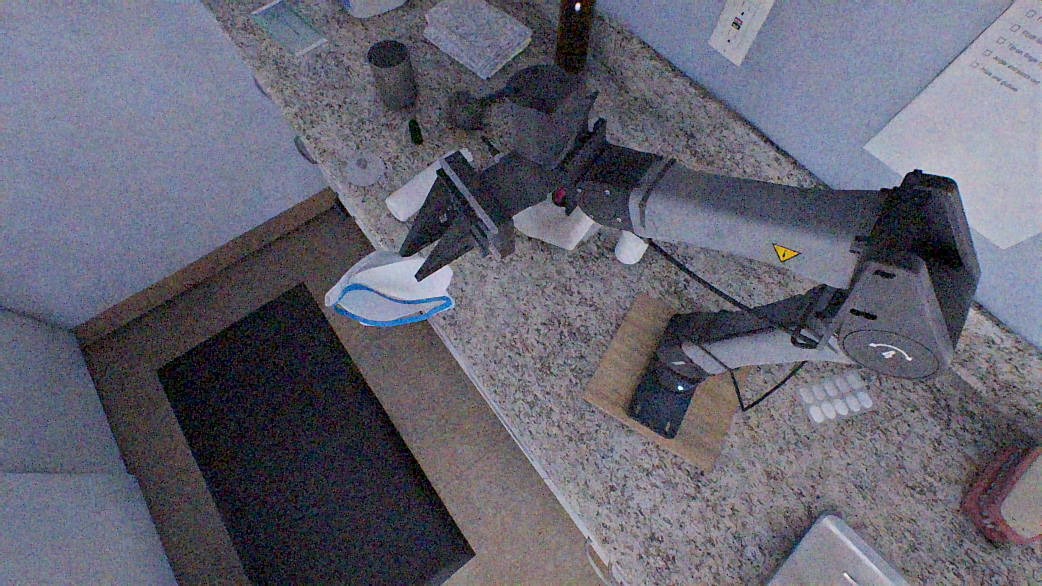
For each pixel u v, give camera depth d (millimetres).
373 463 1475
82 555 1059
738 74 736
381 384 1592
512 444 1512
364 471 1465
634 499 618
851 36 578
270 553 1370
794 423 660
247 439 1504
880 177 647
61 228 1294
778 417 664
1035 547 597
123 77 1117
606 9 885
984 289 620
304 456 1483
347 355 1631
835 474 632
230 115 1354
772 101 715
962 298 299
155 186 1374
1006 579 582
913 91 558
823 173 714
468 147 869
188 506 1431
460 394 1579
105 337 1657
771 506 615
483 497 1445
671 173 380
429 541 1385
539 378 686
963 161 554
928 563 589
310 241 1828
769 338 416
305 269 1776
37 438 1171
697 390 666
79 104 1103
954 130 544
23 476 1051
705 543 597
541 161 421
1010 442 651
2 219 1185
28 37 960
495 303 736
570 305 735
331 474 1461
